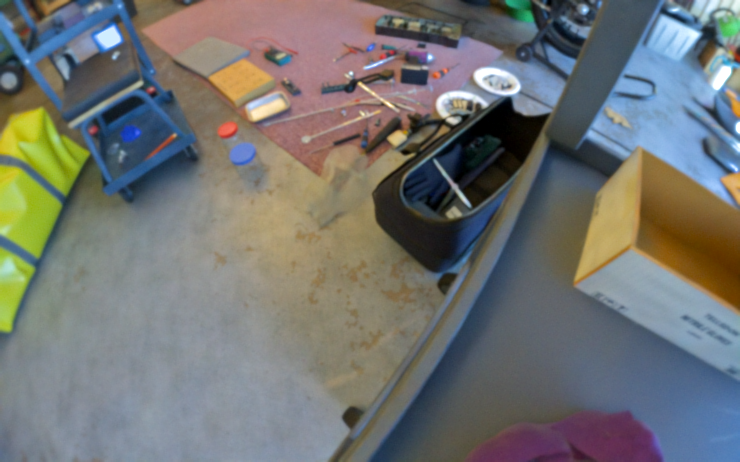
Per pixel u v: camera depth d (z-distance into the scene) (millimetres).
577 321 195
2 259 478
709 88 1559
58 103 750
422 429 152
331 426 494
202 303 637
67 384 431
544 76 1340
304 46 1421
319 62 1317
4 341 433
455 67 1321
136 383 485
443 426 153
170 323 593
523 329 194
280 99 1131
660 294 157
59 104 755
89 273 635
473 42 1505
